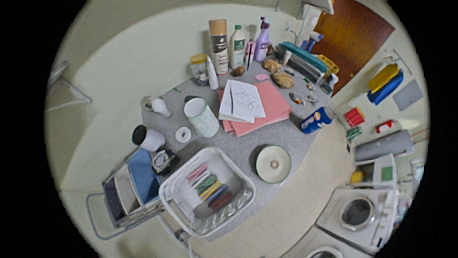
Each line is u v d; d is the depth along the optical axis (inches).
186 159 9.24
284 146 10.48
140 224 12.21
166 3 3.85
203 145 10.12
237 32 10.79
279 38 21.59
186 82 14.78
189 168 7.41
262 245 21.08
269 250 18.89
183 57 11.80
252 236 24.30
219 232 5.70
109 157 9.27
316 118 8.58
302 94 14.99
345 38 20.72
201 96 13.32
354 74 28.70
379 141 21.24
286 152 9.32
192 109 7.43
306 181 37.05
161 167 6.12
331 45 31.34
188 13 6.59
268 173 8.83
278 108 11.66
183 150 9.66
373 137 29.38
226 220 4.85
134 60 6.51
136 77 8.25
